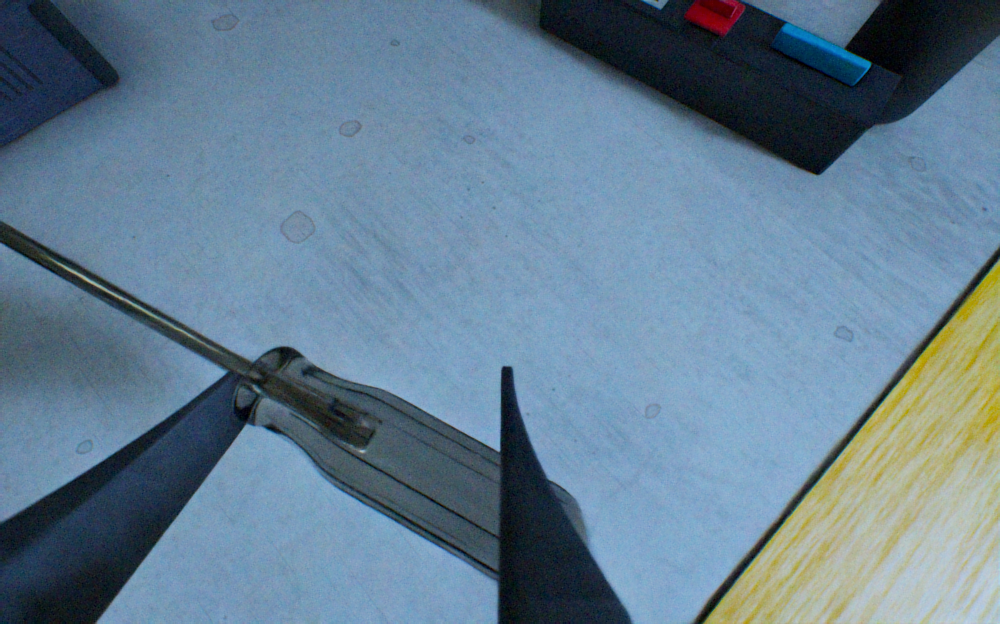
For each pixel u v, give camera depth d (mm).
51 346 339
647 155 385
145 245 363
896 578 286
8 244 165
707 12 350
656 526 299
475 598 288
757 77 344
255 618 285
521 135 392
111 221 370
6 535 90
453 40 424
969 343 331
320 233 365
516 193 375
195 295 350
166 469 121
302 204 373
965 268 352
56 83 381
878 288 348
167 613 286
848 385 326
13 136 388
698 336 338
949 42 313
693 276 352
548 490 100
